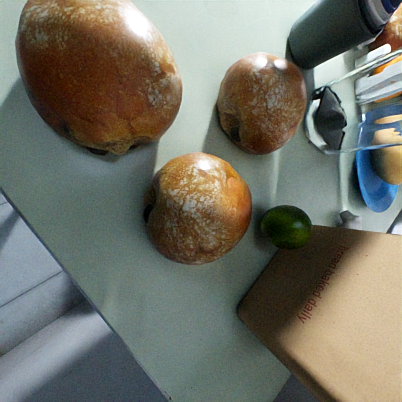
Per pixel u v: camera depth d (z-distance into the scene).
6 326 0.678
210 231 0.136
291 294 0.199
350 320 0.154
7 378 0.562
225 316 0.220
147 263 0.174
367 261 0.181
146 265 0.173
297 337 0.166
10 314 0.683
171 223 0.135
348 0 0.190
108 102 0.107
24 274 0.697
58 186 0.140
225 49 0.207
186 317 0.196
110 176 0.156
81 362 0.504
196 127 0.193
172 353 0.189
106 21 0.097
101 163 0.153
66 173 0.142
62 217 0.142
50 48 0.094
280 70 0.174
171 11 0.176
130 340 0.169
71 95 0.101
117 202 0.160
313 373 0.142
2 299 0.671
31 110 0.131
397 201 0.475
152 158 0.173
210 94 0.200
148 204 0.160
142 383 0.390
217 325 0.215
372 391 0.120
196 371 0.204
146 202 0.162
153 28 0.117
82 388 0.435
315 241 0.233
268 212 0.221
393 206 0.463
